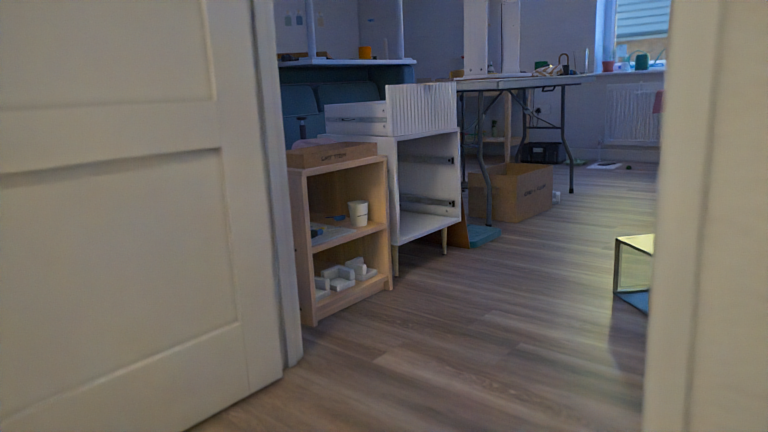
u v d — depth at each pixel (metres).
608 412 1.249
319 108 3.175
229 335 1.306
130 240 1.112
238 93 1.249
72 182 1.017
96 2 1.015
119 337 1.117
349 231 1.886
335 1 6.050
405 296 1.981
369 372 1.468
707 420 0.800
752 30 0.674
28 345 0.993
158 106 1.111
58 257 1.014
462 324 1.731
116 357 1.117
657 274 0.791
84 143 1.012
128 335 1.131
